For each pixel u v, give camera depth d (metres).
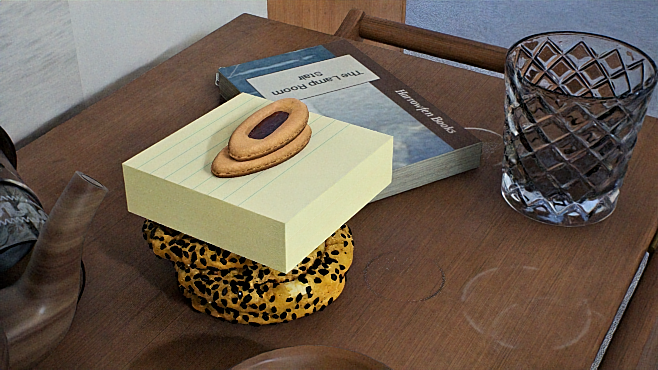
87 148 0.635
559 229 0.561
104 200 0.583
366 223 0.565
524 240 0.552
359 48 0.767
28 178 0.603
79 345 0.476
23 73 0.714
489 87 0.712
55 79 0.746
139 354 0.471
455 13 2.549
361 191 0.482
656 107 2.116
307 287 0.471
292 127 0.478
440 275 0.524
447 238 0.553
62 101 0.760
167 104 0.686
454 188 0.597
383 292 0.512
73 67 0.760
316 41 0.778
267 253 0.439
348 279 0.521
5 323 0.403
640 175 0.611
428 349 0.475
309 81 0.673
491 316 0.496
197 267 0.470
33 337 0.408
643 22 2.508
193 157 0.476
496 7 2.586
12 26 0.690
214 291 0.471
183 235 0.477
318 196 0.444
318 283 0.476
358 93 0.659
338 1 1.296
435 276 0.523
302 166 0.468
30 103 0.729
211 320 0.492
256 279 0.473
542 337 0.483
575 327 0.489
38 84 0.731
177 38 0.872
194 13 0.884
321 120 0.513
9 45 0.693
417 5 2.594
